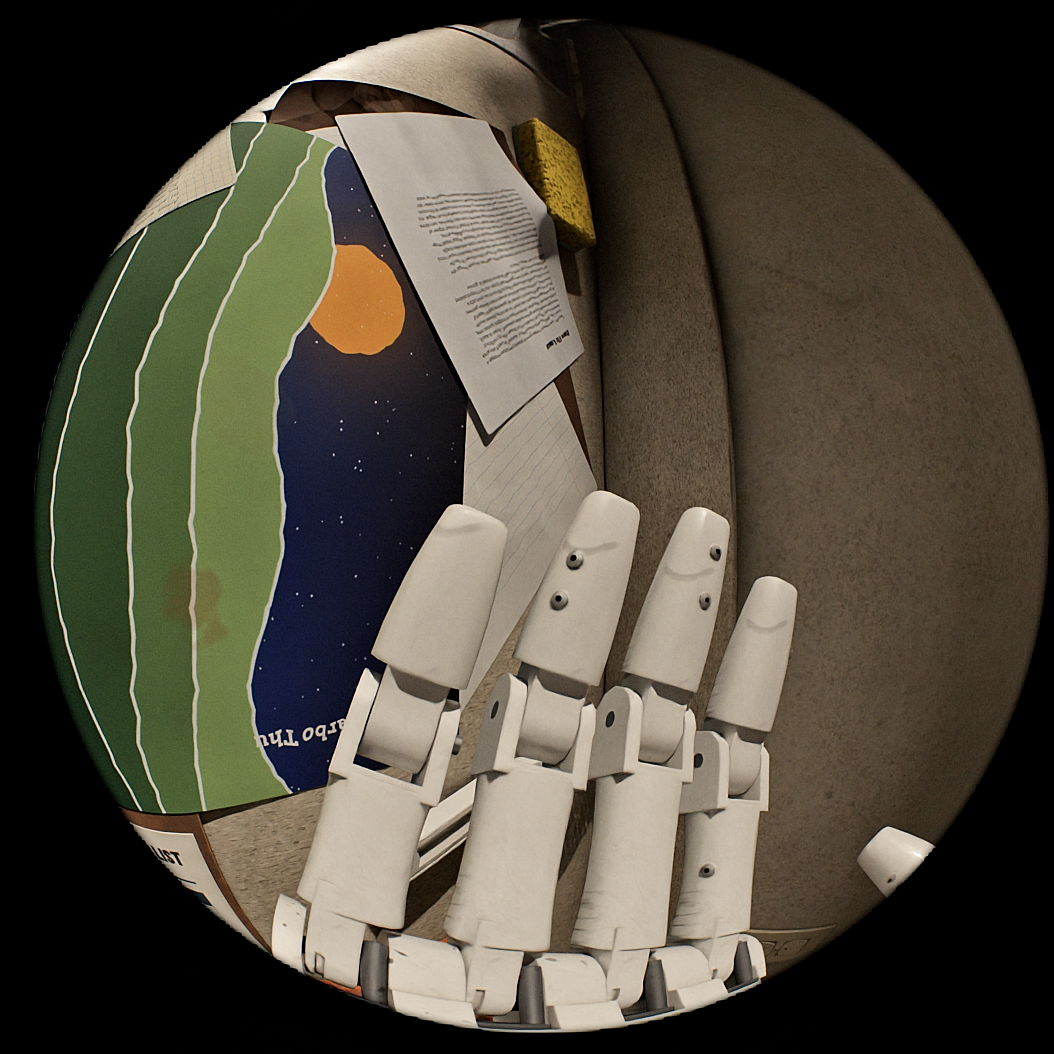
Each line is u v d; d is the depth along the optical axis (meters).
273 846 0.126
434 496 0.210
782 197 0.276
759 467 0.300
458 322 0.223
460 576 0.057
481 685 0.234
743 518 0.307
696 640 0.072
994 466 0.188
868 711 0.240
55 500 0.072
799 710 0.271
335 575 0.167
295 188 0.138
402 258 0.190
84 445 0.083
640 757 0.068
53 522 0.071
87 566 0.085
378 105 0.162
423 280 0.203
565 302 0.314
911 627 0.228
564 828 0.052
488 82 0.243
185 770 0.104
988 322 0.170
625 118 0.344
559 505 0.299
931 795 0.188
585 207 0.308
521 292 0.270
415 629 0.054
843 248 0.251
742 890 0.053
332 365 0.165
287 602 0.150
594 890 0.051
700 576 0.074
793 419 0.285
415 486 0.201
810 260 0.269
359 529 0.177
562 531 0.302
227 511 0.132
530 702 0.061
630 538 0.070
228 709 0.125
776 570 0.290
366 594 0.178
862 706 0.243
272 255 0.136
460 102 0.219
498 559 0.061
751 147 0.285
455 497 0.221
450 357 0.217
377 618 0.182
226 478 0.131
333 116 0.142
